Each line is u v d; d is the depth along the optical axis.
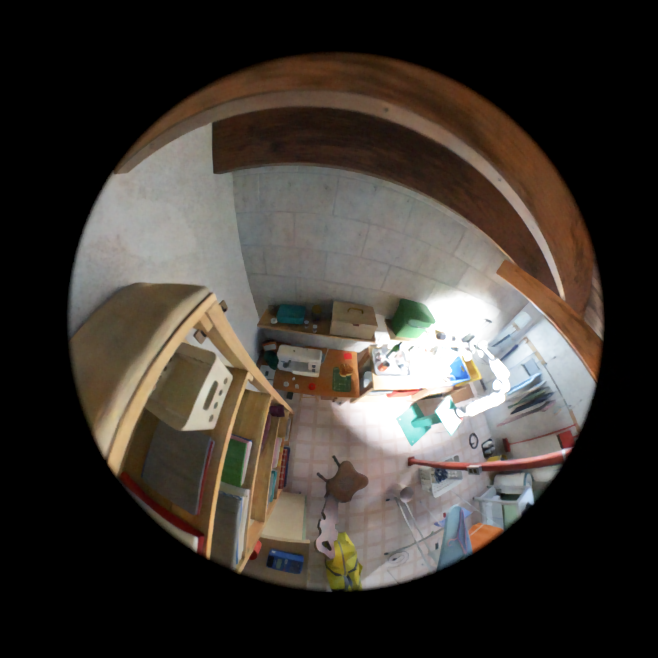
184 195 0.214
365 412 1.600
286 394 1.612
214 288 0.535
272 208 0.527
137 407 0.052
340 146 0.266
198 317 0.170
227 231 0.514
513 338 1.269
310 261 0.754
